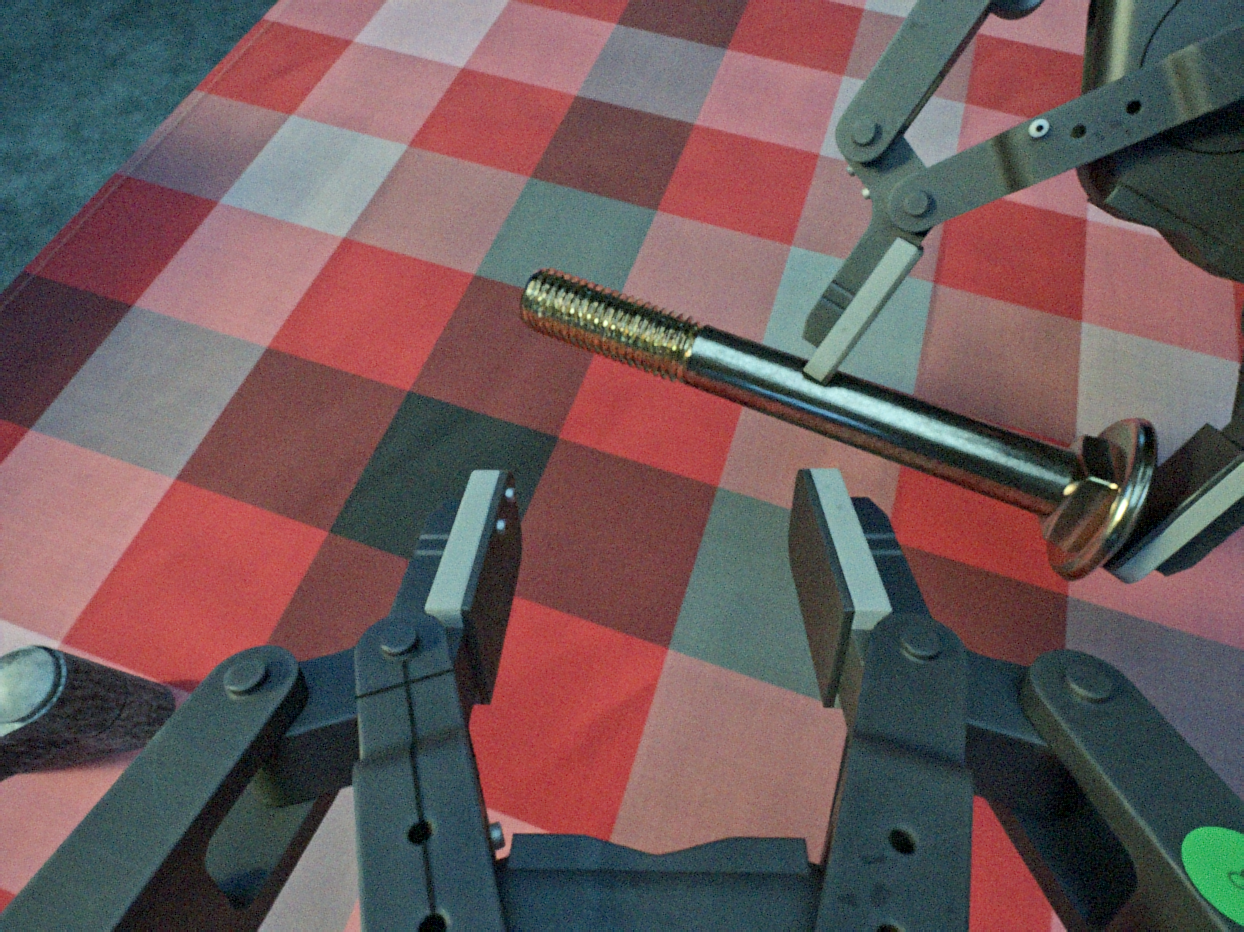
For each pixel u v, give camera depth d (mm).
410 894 65
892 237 163
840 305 172
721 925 68
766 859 74
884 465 269
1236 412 163
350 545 250
